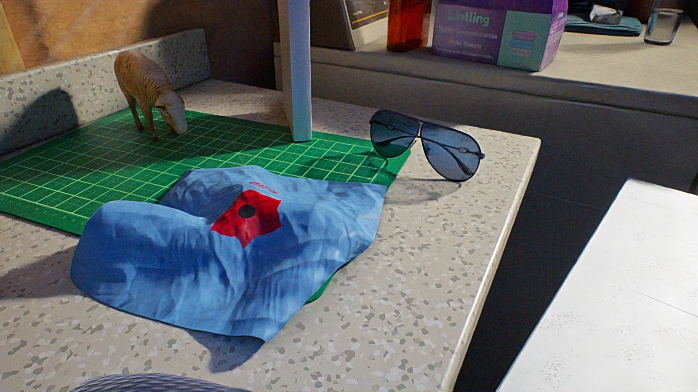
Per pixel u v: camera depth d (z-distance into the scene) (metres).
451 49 0.698
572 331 0.342
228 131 0.611
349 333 0.311
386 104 0.761
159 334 0.310
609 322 0.350
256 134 0.602
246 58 0.942
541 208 0.711
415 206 0.451
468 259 0.380
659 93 0.565
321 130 0.620
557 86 0.618
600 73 0.632
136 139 0.589
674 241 0.439
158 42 0.712
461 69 0.672
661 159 0.597
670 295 0.375
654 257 0.418
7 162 0.532
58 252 0.389
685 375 0.308
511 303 0.824
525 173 0.513
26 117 0.566
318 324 0.318
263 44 0.973
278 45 0.814
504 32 0.640
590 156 0.639
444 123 0.641
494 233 0.412
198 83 0.807
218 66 0.881
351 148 0.563
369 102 0.775
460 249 0.391
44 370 0.285
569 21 0.892
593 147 0.631
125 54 0.564
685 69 0.648
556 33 0.640
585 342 0.333
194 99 0.732
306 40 0.519
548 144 0.660
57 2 0.583
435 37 0.705
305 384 0.276
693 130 0.564
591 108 0.610
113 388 0.228
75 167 0.521
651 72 0.636
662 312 0.359
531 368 0.314
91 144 0.575
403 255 0.384
